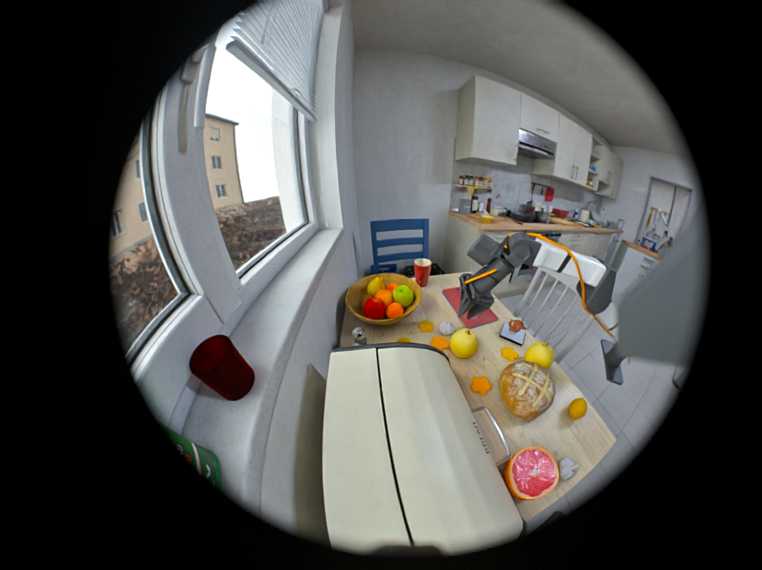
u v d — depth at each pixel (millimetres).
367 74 1014
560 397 290
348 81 804
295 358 238
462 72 1111
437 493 96
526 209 1670
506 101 1038
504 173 1659
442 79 1131
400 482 107
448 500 88
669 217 1515
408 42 832
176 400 57
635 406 423
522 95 1018
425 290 748
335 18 323
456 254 1664
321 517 82
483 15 452
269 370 170
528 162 1643
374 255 1131
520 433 241
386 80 1071
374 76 1035
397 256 1196
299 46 267
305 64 339
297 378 227
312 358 304
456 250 1657
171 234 107
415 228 1158
